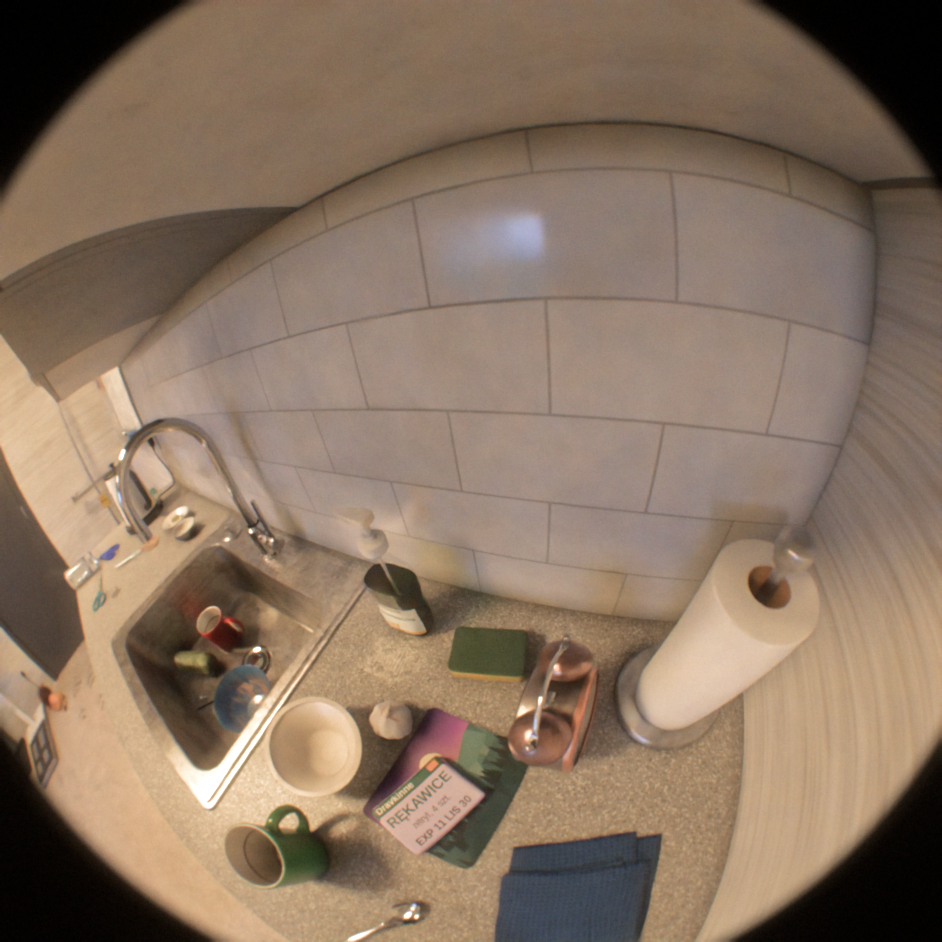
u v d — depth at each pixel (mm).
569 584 388
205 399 489
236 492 493
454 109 115
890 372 92
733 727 209
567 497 314
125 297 203
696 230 149
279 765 210
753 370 182
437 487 373
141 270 170
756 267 142
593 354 231
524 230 195
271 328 331
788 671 175
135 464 1499
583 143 141
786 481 209
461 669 336
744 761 165
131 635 372
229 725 343
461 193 191
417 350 284
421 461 359
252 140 88
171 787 144
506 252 209
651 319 199
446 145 171
